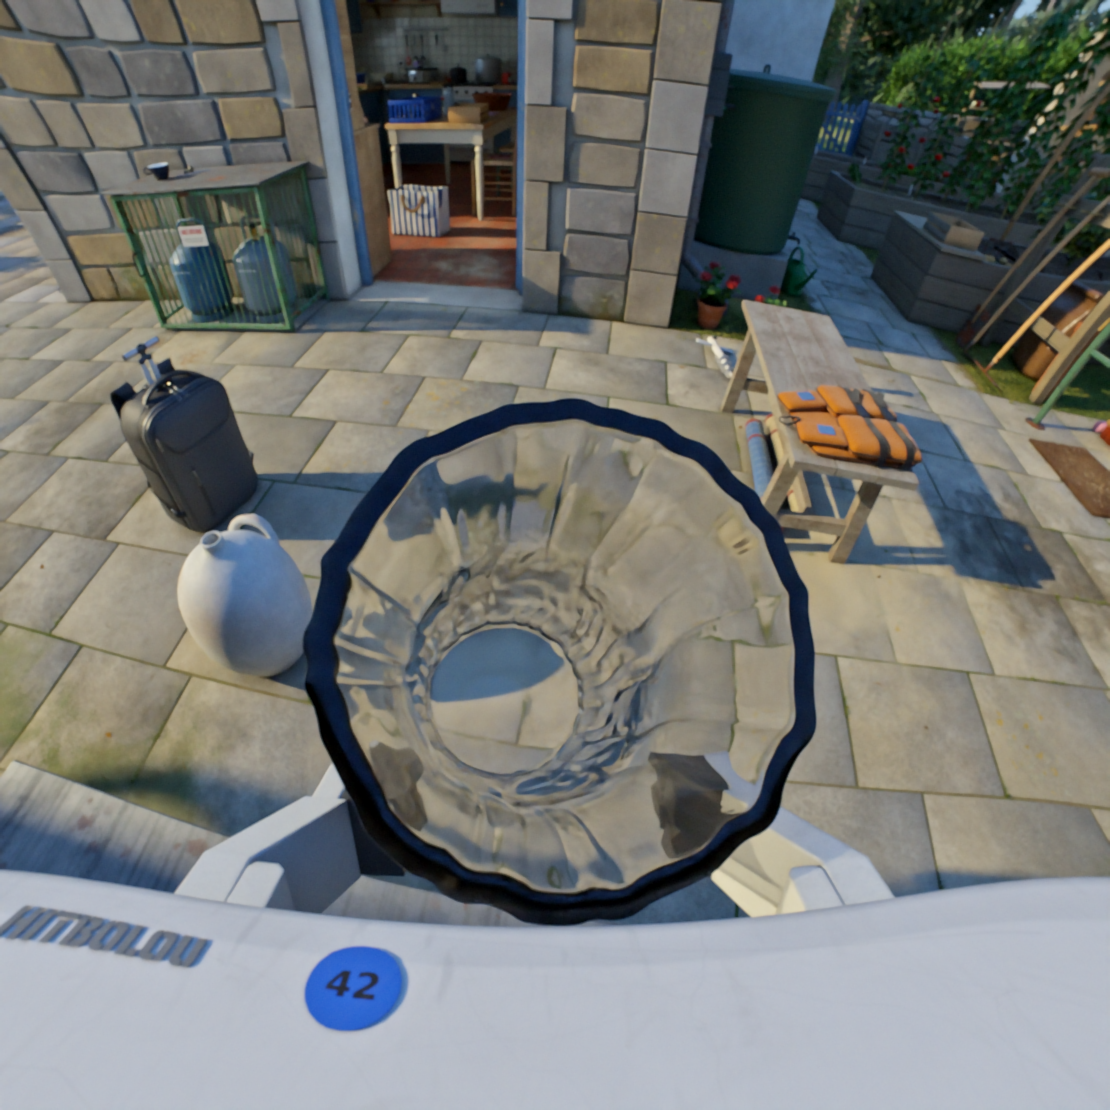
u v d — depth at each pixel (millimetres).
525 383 2420
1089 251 2863
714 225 2965
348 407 2265
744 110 2435
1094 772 1240
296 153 2426
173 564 1658
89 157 2523
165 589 1589
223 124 2359
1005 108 3894
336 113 2445
